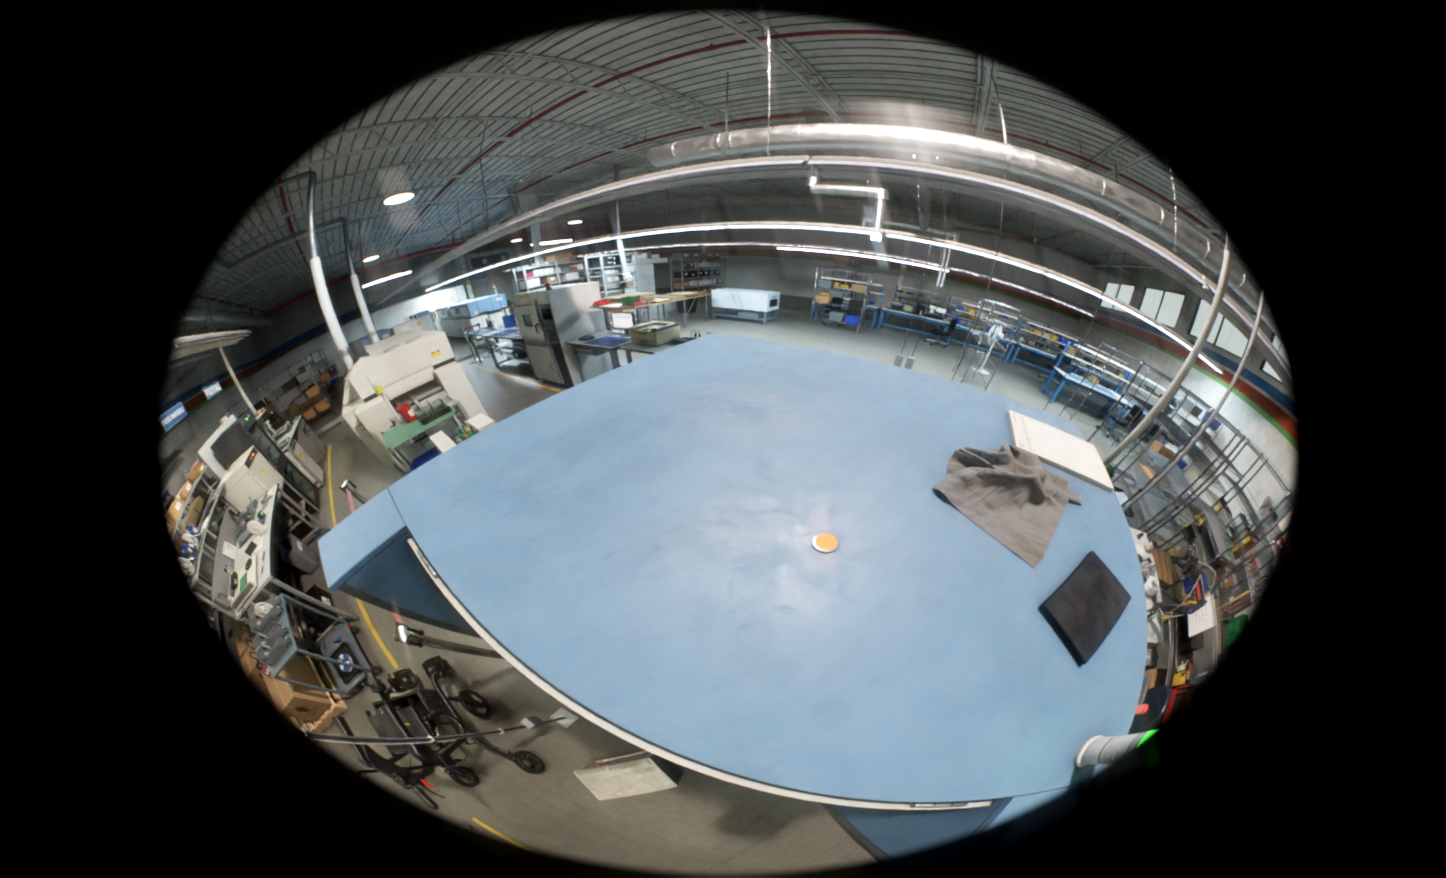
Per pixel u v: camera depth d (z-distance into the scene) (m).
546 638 0.211
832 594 0.266
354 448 2.734
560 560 0.293
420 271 3.133
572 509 0.358
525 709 0.838
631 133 2.518
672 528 0.340
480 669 0.998
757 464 0.438
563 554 0.300
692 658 0.209
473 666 1.001
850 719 0.146
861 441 0.489
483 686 0.898
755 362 0.781
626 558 0.302
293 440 1.659
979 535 0.314
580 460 0.440
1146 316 1.668
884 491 0.390
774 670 0.198
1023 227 4.833
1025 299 7.683
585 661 0.196
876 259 9.843
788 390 0.642
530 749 0.587
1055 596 0.205
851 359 0.834
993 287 8.147
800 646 0.219
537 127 1.576
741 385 0.658
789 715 0.156
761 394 0.623
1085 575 0.215
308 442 2.155
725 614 0.251
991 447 0.478
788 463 0.441
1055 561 0.257
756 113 1.938
